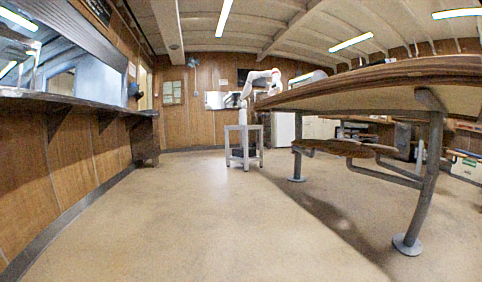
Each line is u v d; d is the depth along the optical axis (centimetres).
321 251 64.5
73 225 77.1
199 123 381.3
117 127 177.5
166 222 95.9
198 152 365.3
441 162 136.9
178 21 165.5
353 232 72.4
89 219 88.6
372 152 63.9
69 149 87.5
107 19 102.0
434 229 46.3
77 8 52.2
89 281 41.3
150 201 125.0
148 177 190.9
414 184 44.1
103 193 135.8
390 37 157.3
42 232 48.5
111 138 161.7
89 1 60.3
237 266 62.0
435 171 35.7
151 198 130.8
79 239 65.6
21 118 36.9
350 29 176.2
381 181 136.5
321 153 305.5
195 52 339.0
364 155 63.0
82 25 70.3
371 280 40.0
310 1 144.2
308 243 71.7
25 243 32.1
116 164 172.8
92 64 180.6
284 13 187.9
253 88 388.7
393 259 44.6
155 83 336.9
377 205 93.4
